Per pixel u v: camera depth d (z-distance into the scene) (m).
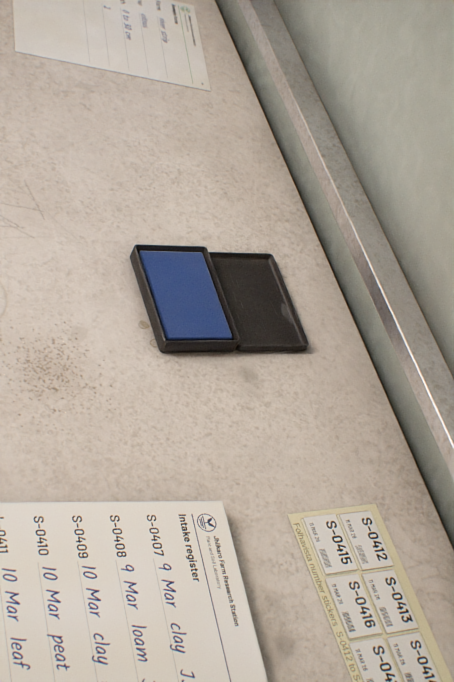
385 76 1.105
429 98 1.045
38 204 1.083
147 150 1.183
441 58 1.030
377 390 1.088
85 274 1.049
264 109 1.312
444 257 1.028
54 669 0.793
